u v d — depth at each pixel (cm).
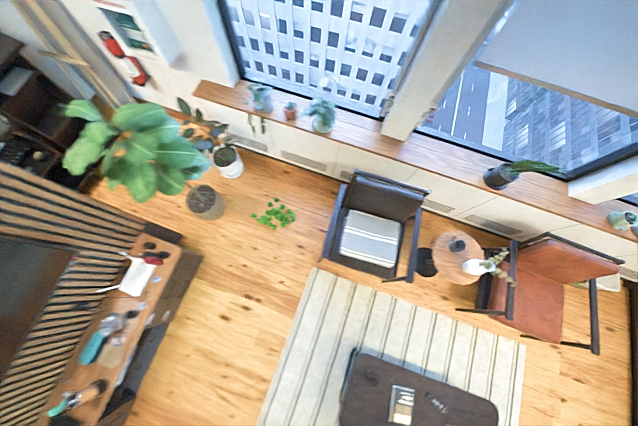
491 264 145.3
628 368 194.8
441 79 121.0
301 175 249.8
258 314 206.8
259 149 240.1
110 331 140.0
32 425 132.5
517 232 206.6
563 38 91.4
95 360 143.8
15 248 92.9
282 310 208.2
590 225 156.0
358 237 176.9
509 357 197.4
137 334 151.5
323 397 187.4
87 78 235.7
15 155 192.2
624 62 90.1
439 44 106.2
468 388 190.1
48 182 104.5
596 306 157.8
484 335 202.5
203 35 149.2
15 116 177.4
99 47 198.7
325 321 205.3
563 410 185.3
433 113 146.4
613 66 92.8
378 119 179.0
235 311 207.3
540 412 184.9
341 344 199.8
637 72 91.1
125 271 163.7
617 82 97.1
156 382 189.0
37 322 110.8
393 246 175.6
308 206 239.0
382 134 175.3
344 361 195.8
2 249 88.6
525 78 110.0
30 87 199.3
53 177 228.2
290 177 248.9
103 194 240.2
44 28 188.3
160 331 188.9
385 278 179.6
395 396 152.4
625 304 212.0
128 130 117.2
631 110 104.0
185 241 226.2
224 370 192.8
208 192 213.7
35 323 110.0
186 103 171.5
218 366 193.6
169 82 211.6
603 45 88.2
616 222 152.2
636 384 188.0
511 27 94.9
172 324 203.1
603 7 78.9
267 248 225.2
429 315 207.4
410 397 152.3
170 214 234.4
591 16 82.3
